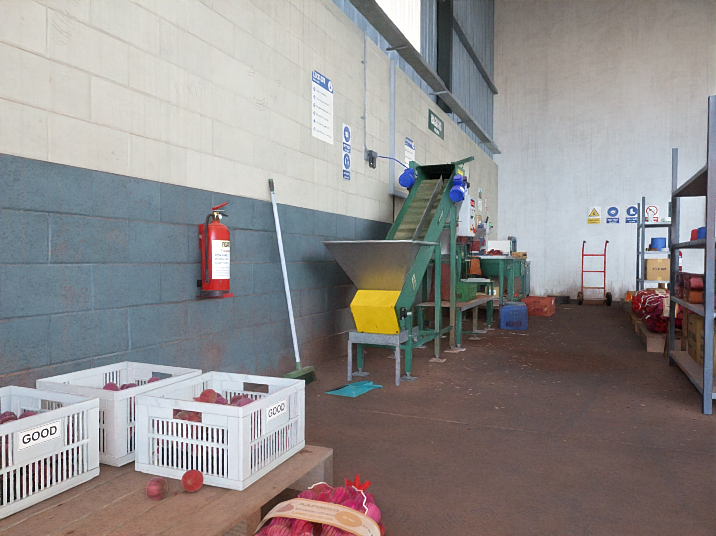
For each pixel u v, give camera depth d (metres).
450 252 4.879
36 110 2.081
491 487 1.981
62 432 1.572
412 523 1.708
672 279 4.286
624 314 8.327
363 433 2.587
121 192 2.460
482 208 10.446
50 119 2.135
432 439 2.506
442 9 7.757
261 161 3.490
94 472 1.675
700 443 2.469
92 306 2.330
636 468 2.169
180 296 2.822
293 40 3.839
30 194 2.064
